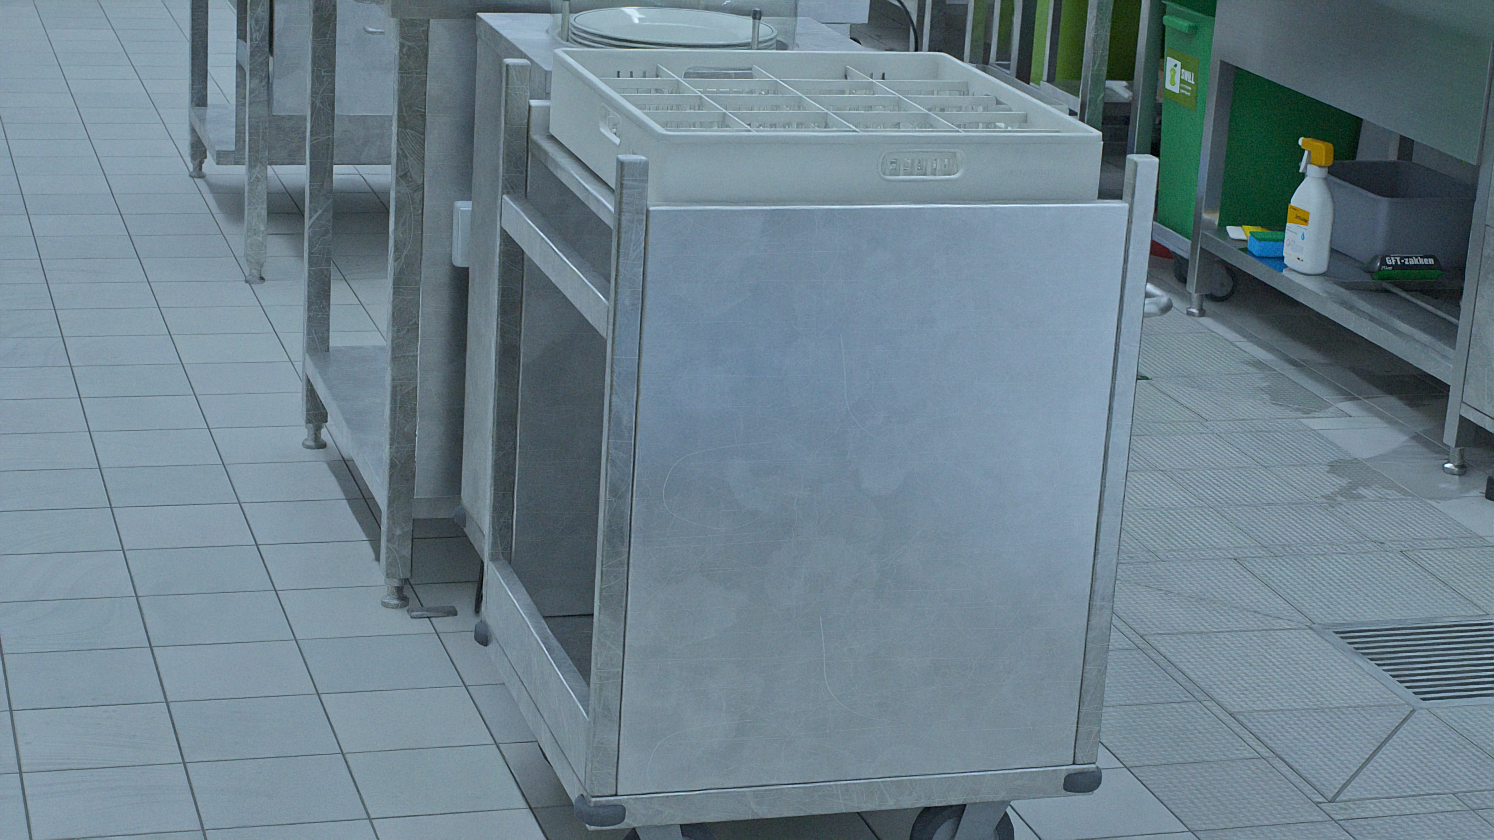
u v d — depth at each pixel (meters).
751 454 3.110
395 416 4.144
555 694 3.317
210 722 3.792
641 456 3.074
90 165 6.907
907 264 3.098
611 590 3.110
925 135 3.099
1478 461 5.280
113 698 3.848
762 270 3.052
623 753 3.171
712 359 3.065
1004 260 3.130
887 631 3.222
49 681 3.889
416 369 4.132
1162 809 3.715
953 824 3.422
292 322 5.683
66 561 4.331
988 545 3.227
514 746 3.779
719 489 3.112
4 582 4.231
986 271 3.128
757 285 3.055
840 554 3.177
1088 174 3.169
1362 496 5.035
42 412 5.026
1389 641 4.384
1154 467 5.122
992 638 3.263
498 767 3.712
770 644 3.184
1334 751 3.937
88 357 5.365
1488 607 4.540
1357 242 5.906
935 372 3.145
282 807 3.557
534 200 3.527
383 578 4.346
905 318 3.116
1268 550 4.727
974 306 3.136
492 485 3.620
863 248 3.078
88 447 4.856
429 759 3.723
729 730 3.200
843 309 3.092
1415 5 5.158
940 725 3.277
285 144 6.390
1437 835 3.690
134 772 3.628
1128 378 3.216
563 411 3.618
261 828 3.497
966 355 3.150
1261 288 6.460
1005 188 3.145
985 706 3.286
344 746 3.745
